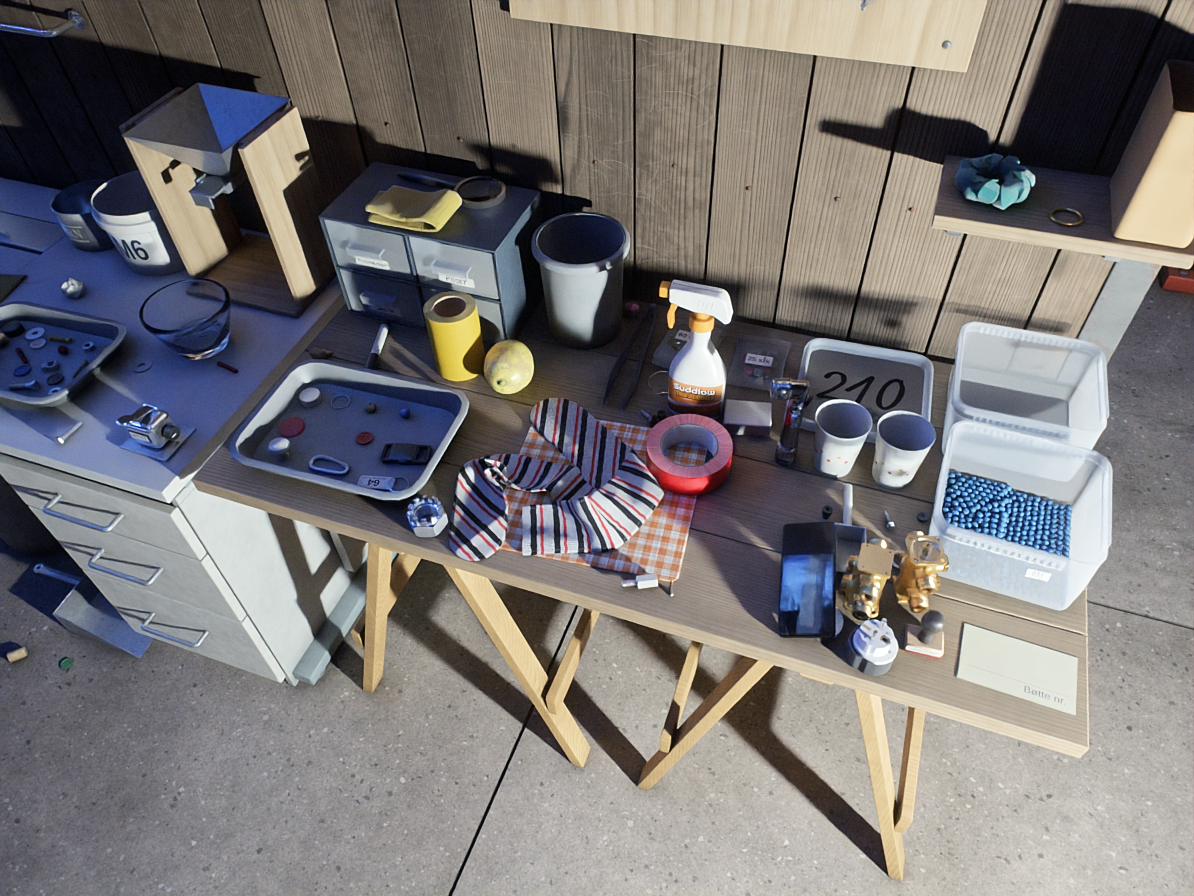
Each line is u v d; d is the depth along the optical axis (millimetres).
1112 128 1048
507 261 1298
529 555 1119
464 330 1278
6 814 1673
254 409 1315
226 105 1416
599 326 1354
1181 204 940
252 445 1243
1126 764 1672
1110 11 956
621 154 1294
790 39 1079
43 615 1970
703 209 1312
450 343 1287
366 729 1763
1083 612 1040
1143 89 999
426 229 1281
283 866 1592
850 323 1387
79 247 1640
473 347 1311
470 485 1194
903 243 1239
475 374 1348
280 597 1698
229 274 1562
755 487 1184
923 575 998
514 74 1262
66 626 1921
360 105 1398
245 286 1536
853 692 1785
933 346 1345
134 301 1535
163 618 1741
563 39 1197
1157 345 2463
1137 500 2097
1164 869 1547
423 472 1167
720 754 1706
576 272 1255
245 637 1652
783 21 1067
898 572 1085
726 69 1148
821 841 1592
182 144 1381
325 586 1849
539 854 1591
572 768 1696
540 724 1759
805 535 1089
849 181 1200
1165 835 1585
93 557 1559
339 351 1400
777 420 1267
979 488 1147
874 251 1264
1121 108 1028
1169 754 1683
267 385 1400
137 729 1779
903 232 1227
